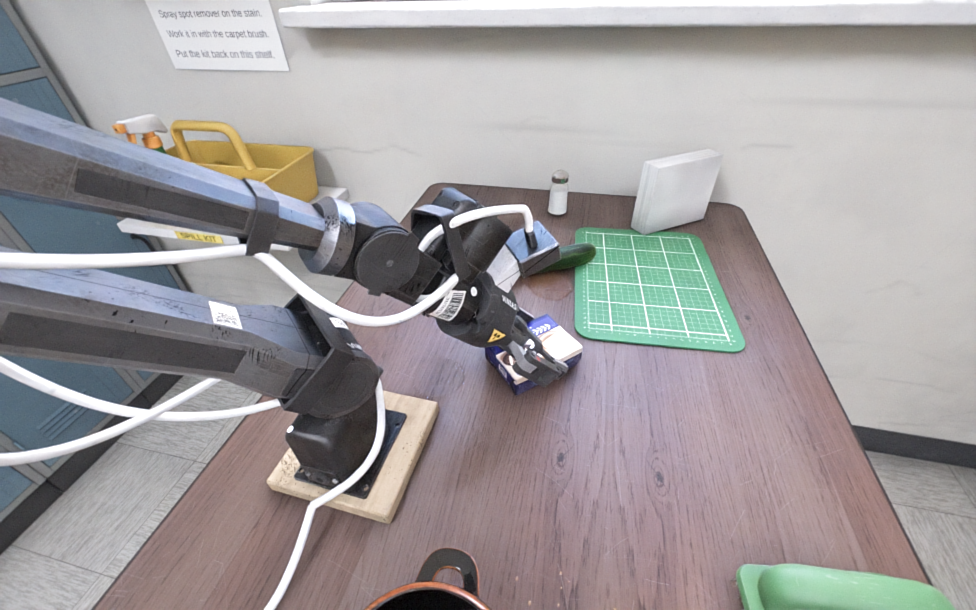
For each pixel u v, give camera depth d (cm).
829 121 73.9
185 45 92.2
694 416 46.3
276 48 88.0
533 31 75.8
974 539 102.4
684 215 77.1
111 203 20.4
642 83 76.9
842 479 40.3
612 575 34.7
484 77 82.5
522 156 90.7
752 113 75.9
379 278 31.3
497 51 79.1
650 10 64.3
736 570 34.7
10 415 102.9
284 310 34.1
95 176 19.5
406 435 43.5
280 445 45.0
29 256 18.3
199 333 25.9
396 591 28.7
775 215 86.2
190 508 40.0
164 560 36.5
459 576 34.9
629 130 82.5
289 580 34.3
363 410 37.2
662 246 72.6
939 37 64.0
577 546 36.4
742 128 77.7
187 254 22.7
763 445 43.3
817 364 51.5
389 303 63.2
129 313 23.3
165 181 21.2
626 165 86.8
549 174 91.9
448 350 55.2
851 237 85.4
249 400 141.8
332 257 28.1
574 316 59.7
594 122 83.0
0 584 101.0
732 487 40.1
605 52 75.2
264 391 29.3
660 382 50.1
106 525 111.0
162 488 118.5
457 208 33.6
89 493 118.0
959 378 100.0
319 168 104.7
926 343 96.3
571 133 85.4
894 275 88.2
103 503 115.7
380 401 37.6
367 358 33.0
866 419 114.5
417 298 34.9
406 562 35.9
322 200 29.0
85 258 19.7
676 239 74.2
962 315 90.2
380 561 36.0
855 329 98.2
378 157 98.9
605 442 44.1
